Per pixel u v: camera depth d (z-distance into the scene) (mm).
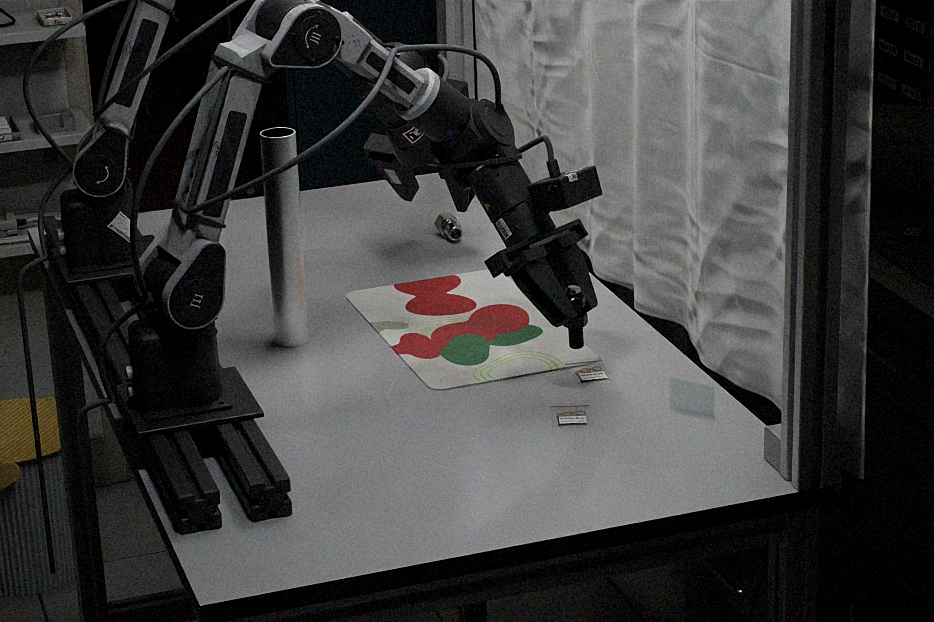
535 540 1974
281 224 2377
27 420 3593
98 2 6747
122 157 2507
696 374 2321
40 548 3524
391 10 5044
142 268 2155
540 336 2432
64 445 2927
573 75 2635
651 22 2363
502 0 2845
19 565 3522
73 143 3526
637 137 2432
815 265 1967
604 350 2393
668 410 2235
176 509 2022
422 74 2215
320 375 2353
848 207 1997
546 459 2135
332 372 2360
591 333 2441
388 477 2108
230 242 2773
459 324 2474
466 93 2658
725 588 2965
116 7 6633
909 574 2435
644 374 2326
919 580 2414
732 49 2176
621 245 2562
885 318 2400
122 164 2510
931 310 2246
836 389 2022
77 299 2551
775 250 2186
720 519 2030
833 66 1904
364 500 2063
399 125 2564
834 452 2047
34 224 3655
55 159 3685
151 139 5985
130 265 2561
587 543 1990
